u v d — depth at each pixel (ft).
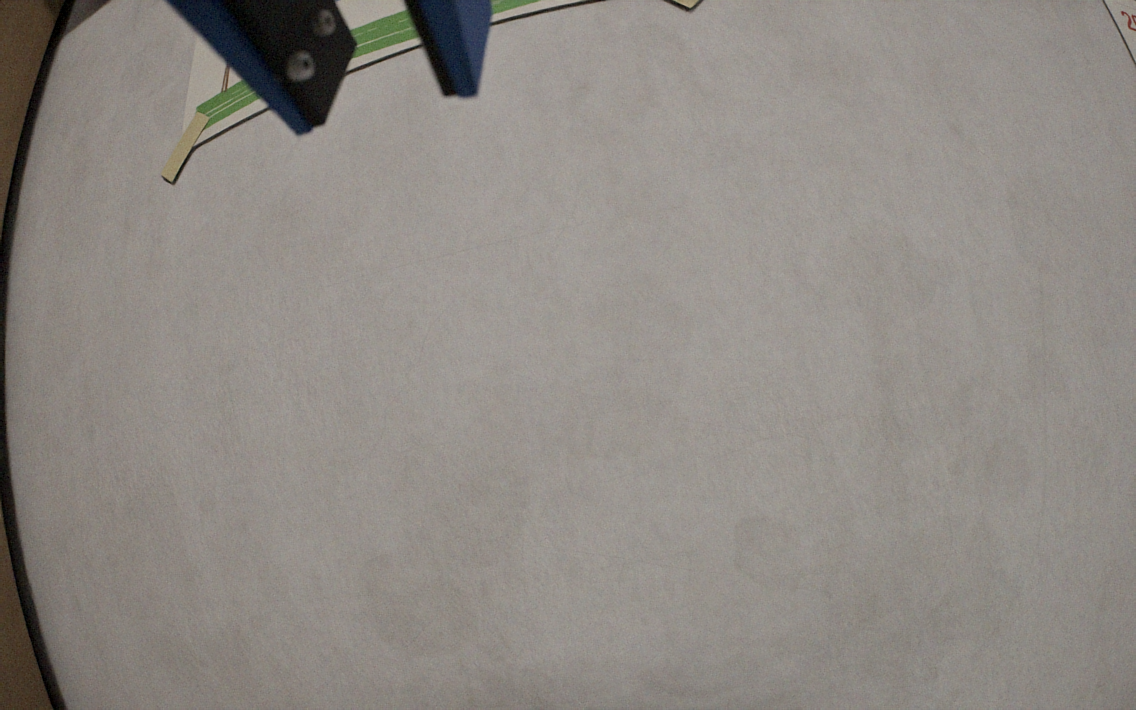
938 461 0.587
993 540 0.578
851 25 0.613
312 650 0.623
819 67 0.613
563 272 0.621
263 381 0.639
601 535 0.608
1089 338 0.577
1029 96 0.593
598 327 0.616
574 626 0.605
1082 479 0.571
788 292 0.606
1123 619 0.553
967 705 0.568
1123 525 0.561
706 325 0.610
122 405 0.657
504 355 0.621
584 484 0.611
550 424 0.615
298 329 0.639
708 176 0.616
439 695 0.611
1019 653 0.566
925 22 0.607
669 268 0.614
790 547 0.595
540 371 0.618
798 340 0.603
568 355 0.617
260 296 0.644
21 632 0.600
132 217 0.670
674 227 0.616
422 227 0.633
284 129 0.654
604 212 0.621
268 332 0.641
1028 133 0.592
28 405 0.678
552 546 0.610
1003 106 0.596
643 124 0.623
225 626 0.632
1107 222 0.579
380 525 0.622
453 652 0.612
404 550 0.620
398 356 0.629
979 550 0.579
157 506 0.646
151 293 0.660
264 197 0.651
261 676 0.626
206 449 0.642
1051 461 0.576
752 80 0.618
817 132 0.610
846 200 0.605
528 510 0.613
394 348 0.629
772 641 0.591
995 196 0.593
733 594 0.596
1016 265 0.588
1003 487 0.580
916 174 0.601
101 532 0.654
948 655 0.575
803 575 0.592
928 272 0.596
